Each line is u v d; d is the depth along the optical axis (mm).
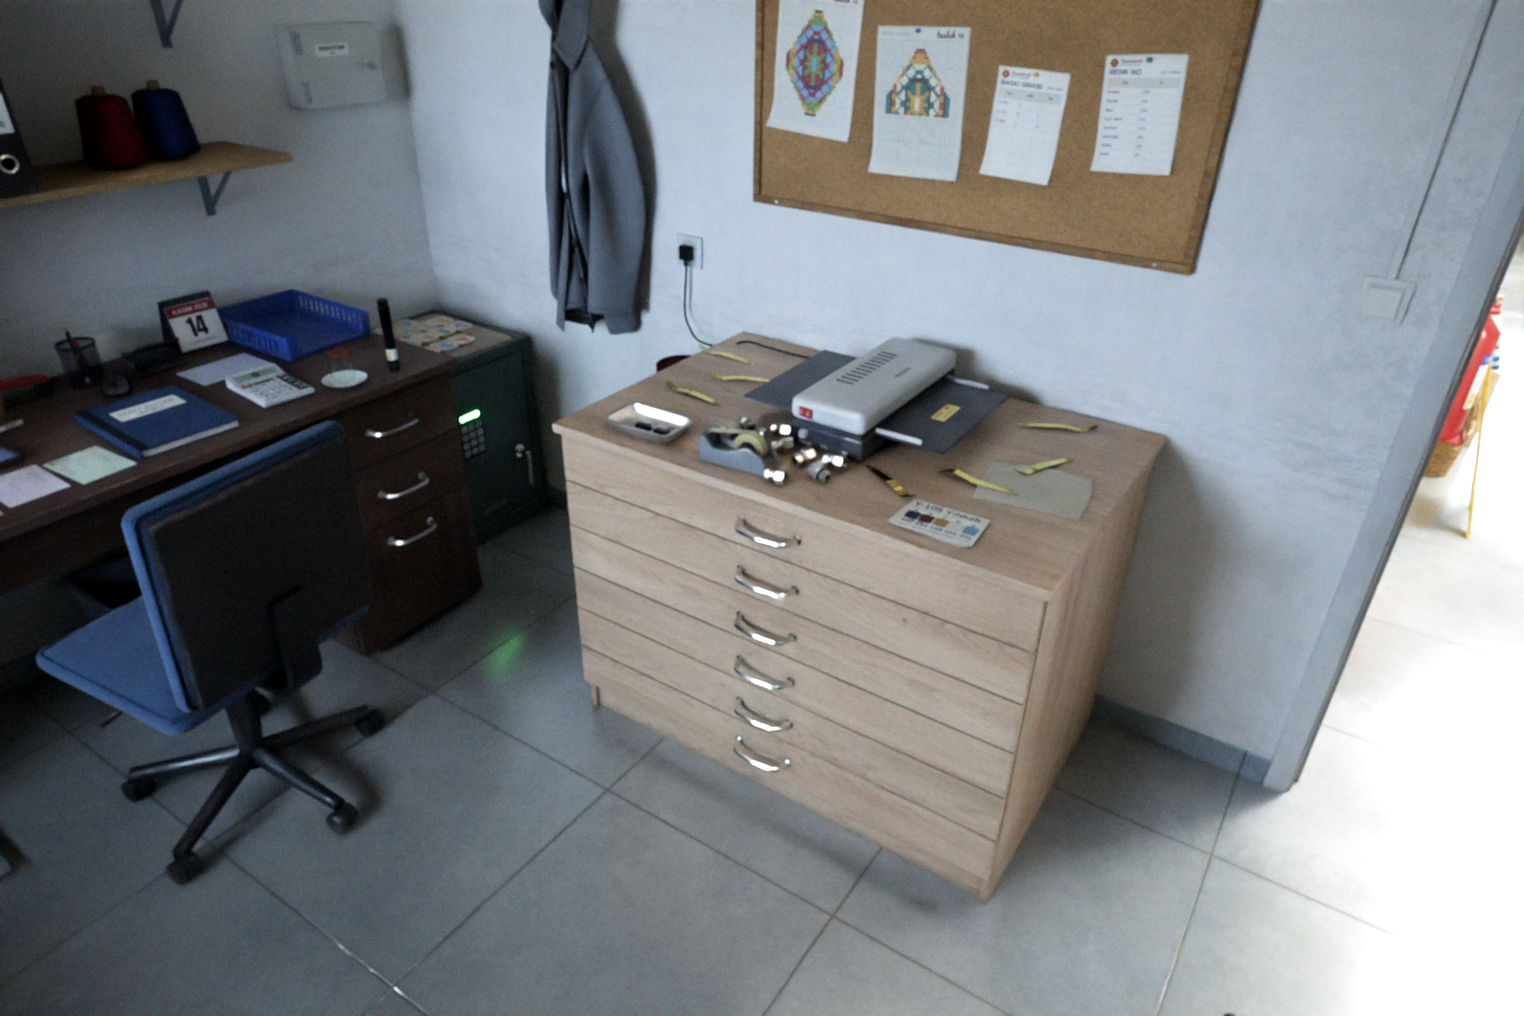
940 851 1981
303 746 2357
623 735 2409
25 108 2186
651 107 2488
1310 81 1704
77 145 2289
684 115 2443
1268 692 2214
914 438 1906
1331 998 1837
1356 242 1764
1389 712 2536
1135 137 1882
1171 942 1934
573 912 1968
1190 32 1761
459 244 3109
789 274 2465
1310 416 1926
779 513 1843
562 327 2728
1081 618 1941
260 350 2541
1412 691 2611
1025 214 2060
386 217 3027
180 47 2409
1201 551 2164
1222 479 2073
